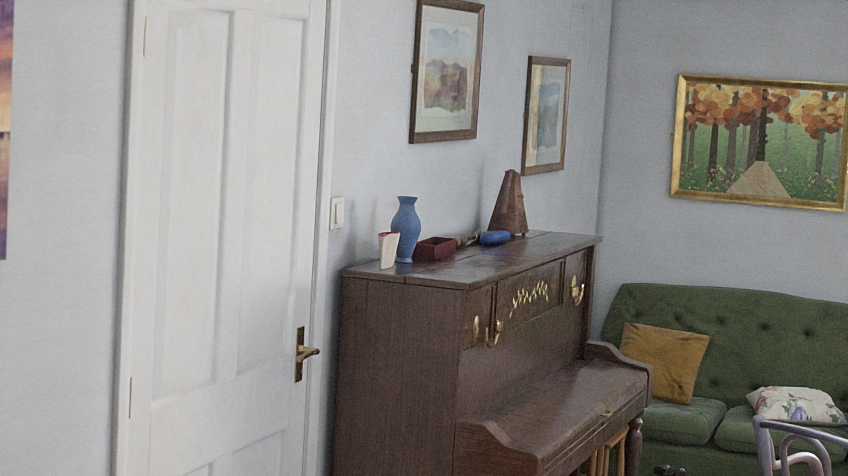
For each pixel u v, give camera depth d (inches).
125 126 127.65
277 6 152.67
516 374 192.64
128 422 132.14
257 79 150.52
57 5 117.10
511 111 229.13
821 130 270.66
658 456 253.30
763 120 273.92
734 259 277.90
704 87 276.97
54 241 119.75
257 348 156.11
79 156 121.92
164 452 139.64
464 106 208.21
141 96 130.04
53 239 119.60
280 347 161.62
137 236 131.60
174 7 134.64
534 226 246.65
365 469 172.40
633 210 283.43
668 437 252.21
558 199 258.84
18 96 113.54
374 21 176.23
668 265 282.07
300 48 159.69
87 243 124.20
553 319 206.94
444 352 168.03
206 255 143.98
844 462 246.94
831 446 243.36
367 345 171.06
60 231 120.40
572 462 180.36
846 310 265.12
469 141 212.14
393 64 182.98
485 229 222.67
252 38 149.21
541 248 201.84
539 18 238.28
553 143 251.95
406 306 169.09
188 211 139.93
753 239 276.44
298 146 161.09
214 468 149.41
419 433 169.83
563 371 211.53
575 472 224.25
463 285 166.14
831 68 269.36
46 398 120.75
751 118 274.61
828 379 264.41
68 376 123.41
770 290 276.17
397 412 170.51
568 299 213.49
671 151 280.14
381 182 182.95
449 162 205.16
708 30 276.05
